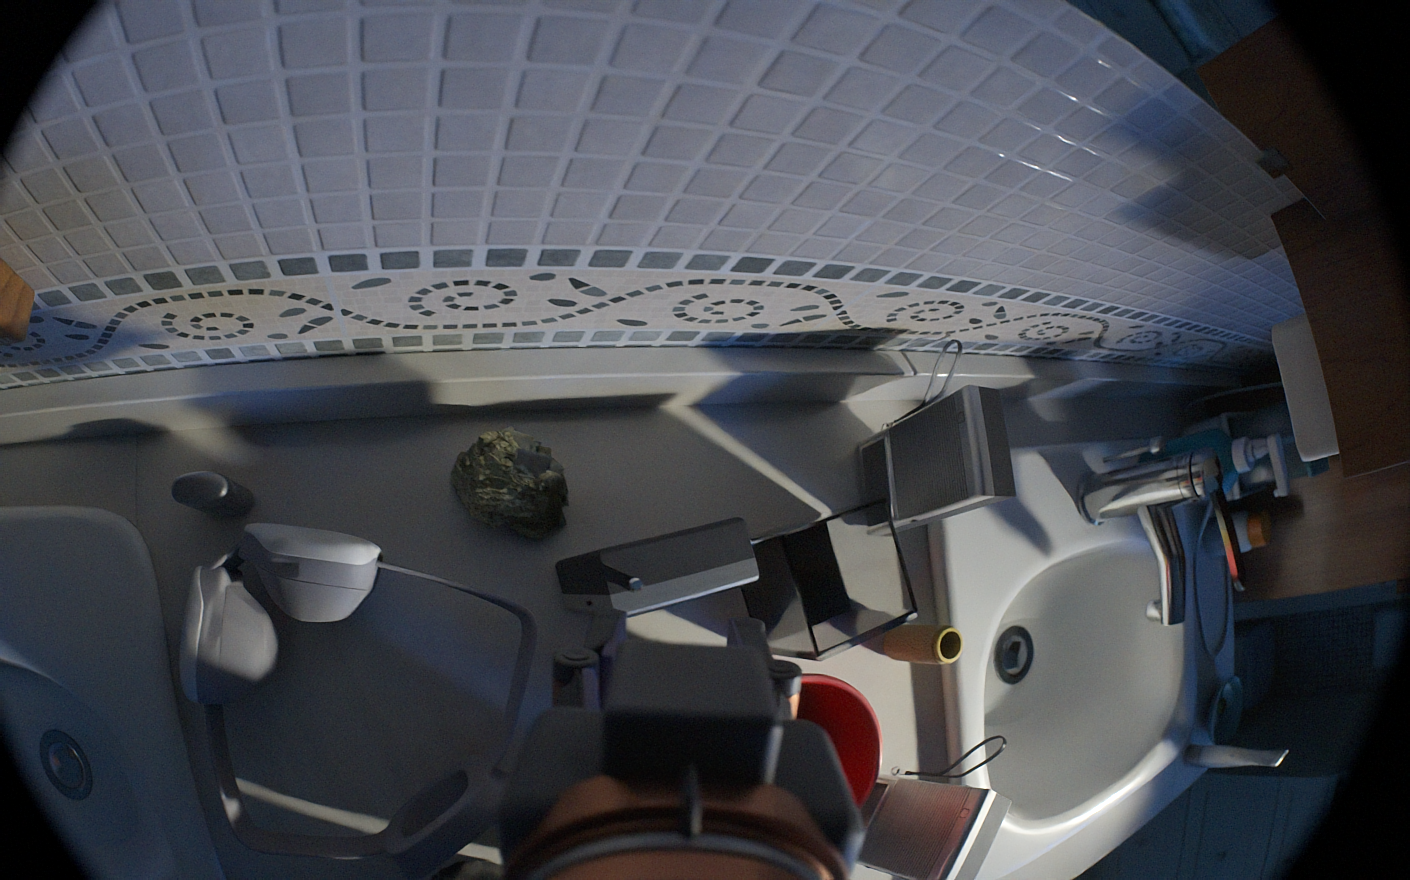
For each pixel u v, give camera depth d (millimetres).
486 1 119
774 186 222
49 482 289
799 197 231
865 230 261
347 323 282
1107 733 602
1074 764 572
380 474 379
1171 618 452
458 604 379
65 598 267
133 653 281
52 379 247
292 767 318
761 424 471
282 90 128
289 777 316
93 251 161
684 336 370
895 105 176
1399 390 165
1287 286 333
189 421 322
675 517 436
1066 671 672
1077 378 508
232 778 278
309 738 327
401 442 387
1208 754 548
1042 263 303
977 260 297
